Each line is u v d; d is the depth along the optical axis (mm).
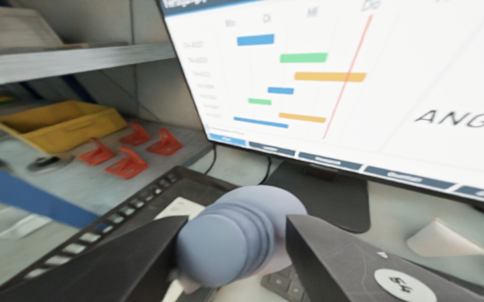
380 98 183
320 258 53
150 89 645
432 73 150
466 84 146
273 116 266
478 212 318
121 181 462
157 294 54
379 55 157
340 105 207
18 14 441
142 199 363
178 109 661
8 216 1344
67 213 302
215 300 237
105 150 559
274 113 261
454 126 172
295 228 74
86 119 636
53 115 822
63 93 1111
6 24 434
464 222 304
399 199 353
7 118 711
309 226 75
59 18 574
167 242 61
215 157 471
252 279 255
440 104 164
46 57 222
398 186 260
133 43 505
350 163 267
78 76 833
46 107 793
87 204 402
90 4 472
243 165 484
